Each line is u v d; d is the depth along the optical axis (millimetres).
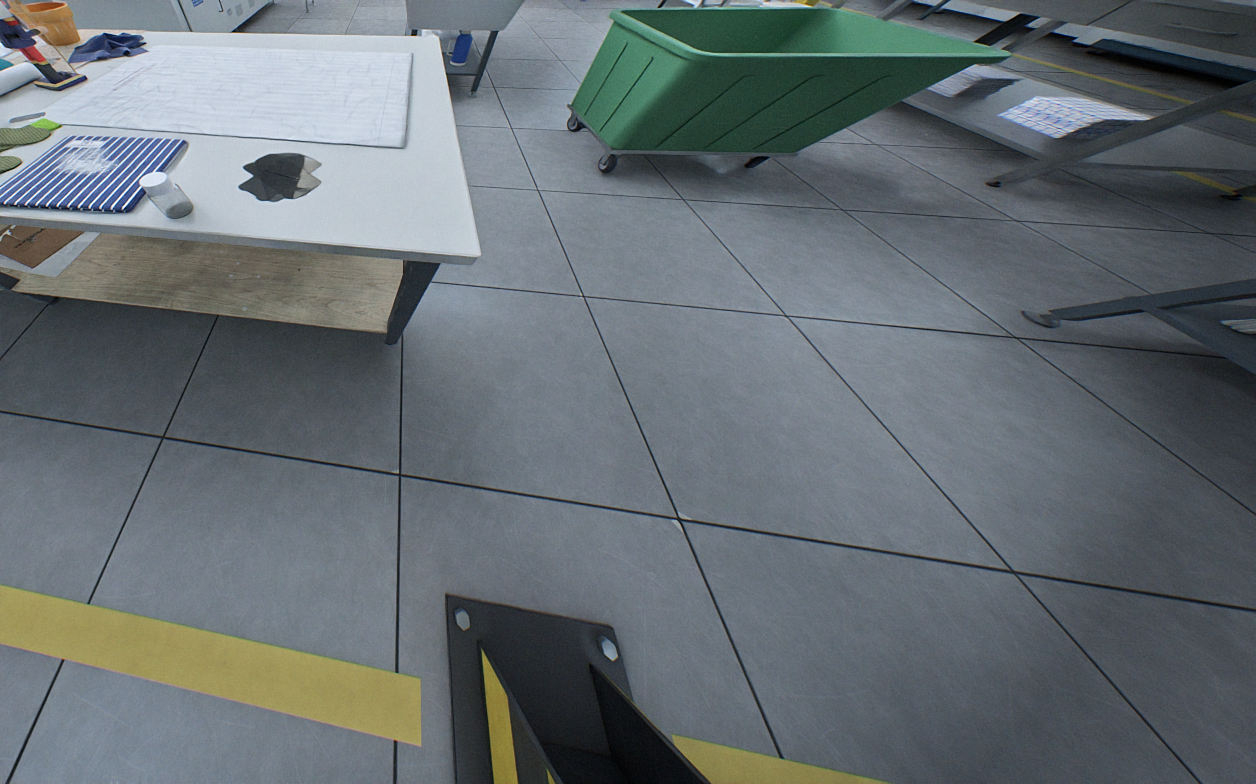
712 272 1246
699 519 764
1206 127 1873
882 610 663
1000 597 672
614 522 763
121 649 648
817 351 1031
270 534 761
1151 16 1264
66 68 905
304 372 1017
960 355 1012
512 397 955
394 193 508
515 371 1006
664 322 1108
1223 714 574
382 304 981
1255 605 658
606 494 799
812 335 1066
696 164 1725
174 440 897
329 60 908
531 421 911
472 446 873
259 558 734
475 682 606
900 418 898
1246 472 803
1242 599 664
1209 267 1216
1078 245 1300
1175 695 589
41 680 625
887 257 1278
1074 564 702
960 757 551
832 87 1199
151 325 1139
